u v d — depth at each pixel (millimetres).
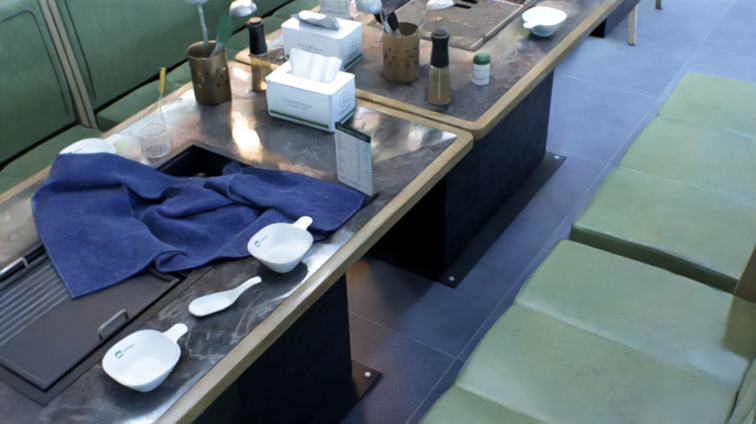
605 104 3690
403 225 2813
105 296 1675
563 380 1869
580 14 2639
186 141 2102
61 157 1952
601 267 2170
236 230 1868
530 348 1954
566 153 3389
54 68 2694
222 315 1602
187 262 1723
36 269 1747
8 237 1811
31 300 1672
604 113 3630
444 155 2021
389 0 2763
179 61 3153
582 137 3482
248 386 2005
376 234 1803
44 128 2734
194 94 2255
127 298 1669
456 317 2661
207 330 1571
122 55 2909
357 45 2390
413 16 2663
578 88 3810
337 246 1758
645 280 2116
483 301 2716
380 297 2743
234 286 1667
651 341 1962
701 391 1844
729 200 2386
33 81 2645
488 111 2180
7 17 2532
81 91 2802
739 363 1903
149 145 2025
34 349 1564
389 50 2345
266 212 1847
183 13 3090
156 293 1666
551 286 2120
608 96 3745
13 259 1748
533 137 3162
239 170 2024
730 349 1935
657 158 2562
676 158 2552
